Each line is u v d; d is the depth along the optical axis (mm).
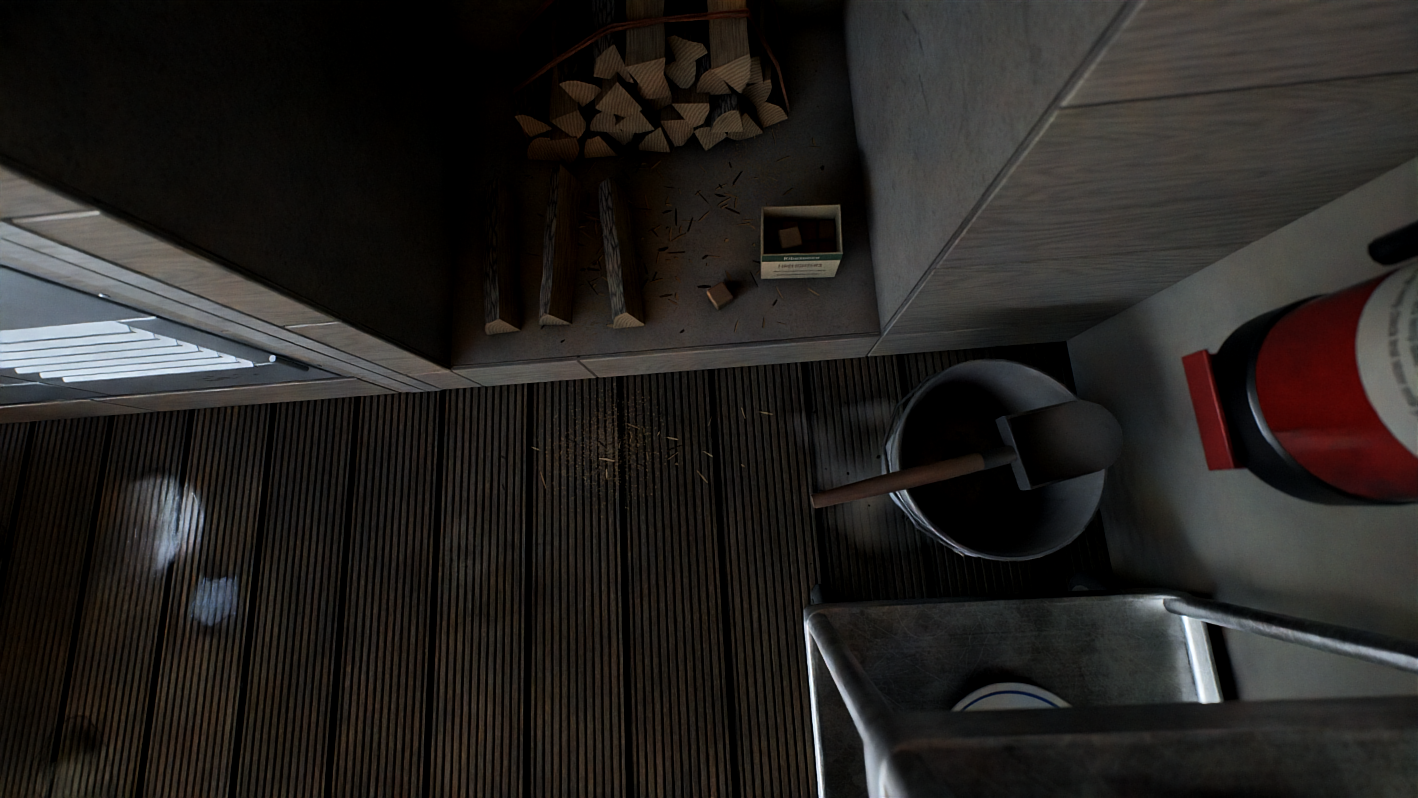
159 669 816
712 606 764
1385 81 302
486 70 854
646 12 635
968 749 254
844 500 564
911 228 570
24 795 788
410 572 808
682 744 732
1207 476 571
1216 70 286
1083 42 282
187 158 409
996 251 485
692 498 796
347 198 578
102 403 818
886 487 559
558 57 672
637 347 743
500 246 741
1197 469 583
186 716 792
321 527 832
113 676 812
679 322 745
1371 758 259
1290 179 396
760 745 726
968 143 423
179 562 839
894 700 586
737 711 735
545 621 780
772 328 733
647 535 792
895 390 805
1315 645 428
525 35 748
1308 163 377
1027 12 331
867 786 572
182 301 484
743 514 787
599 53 647
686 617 764
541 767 741
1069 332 752
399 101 684
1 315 497
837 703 590
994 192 391
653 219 779
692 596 770
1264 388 340
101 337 564
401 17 701
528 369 773
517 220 797
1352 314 298
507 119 833
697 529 787
